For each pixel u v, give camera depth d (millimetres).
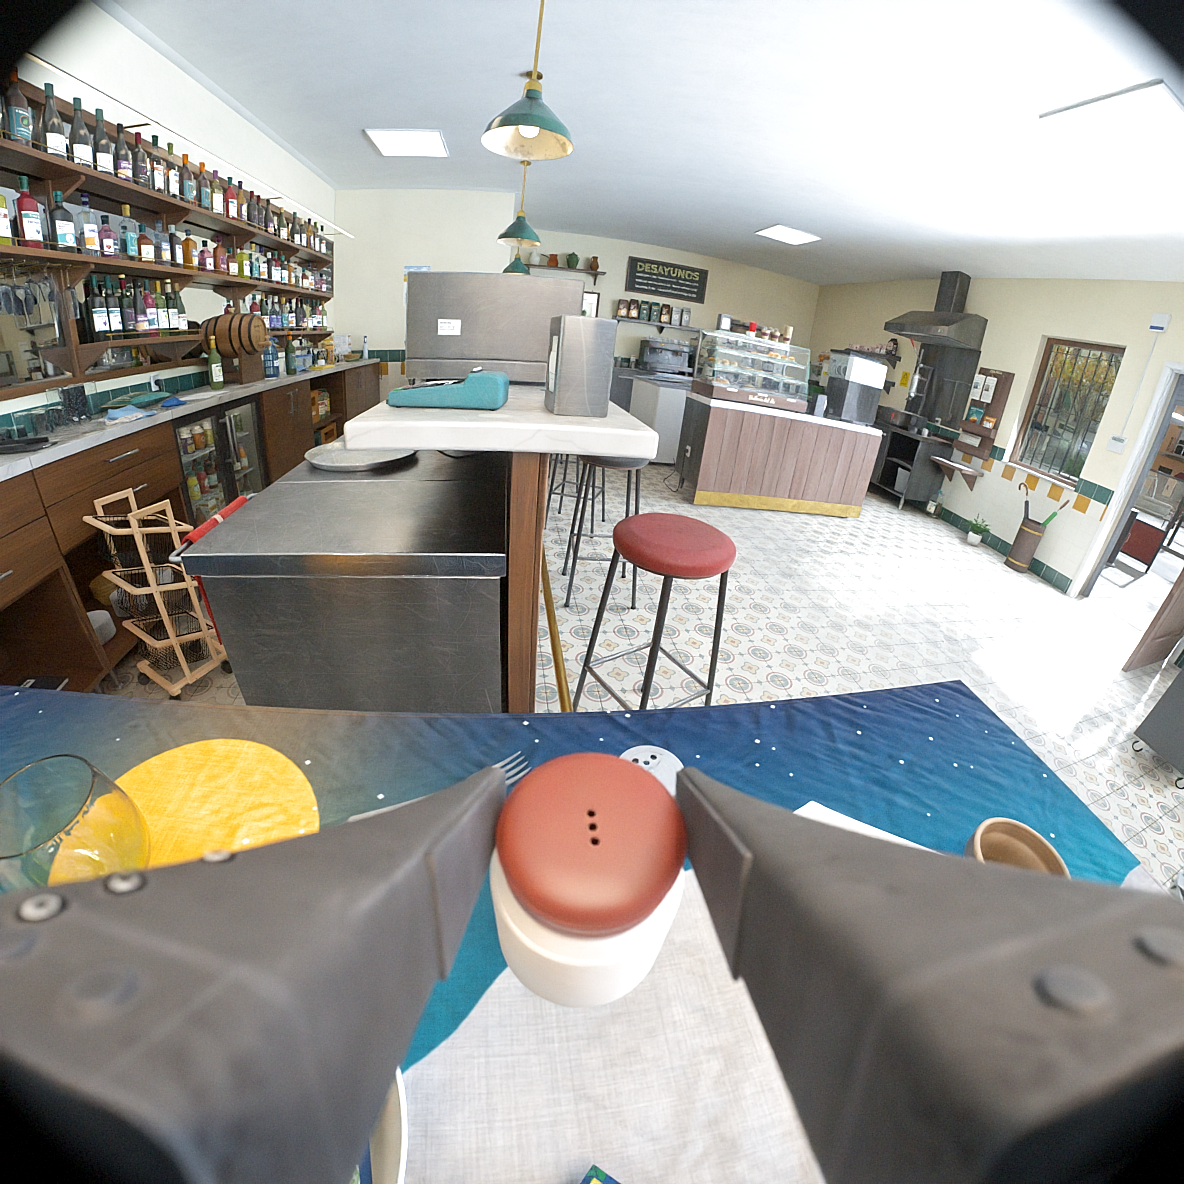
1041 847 342
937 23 1061
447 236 4338
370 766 492
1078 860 408
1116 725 1769
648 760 422
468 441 599
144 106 1334
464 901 65
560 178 3753
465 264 4532
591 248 6122
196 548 628
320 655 742
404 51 1682
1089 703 1933
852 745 595
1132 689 2077
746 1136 221
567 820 86
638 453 647
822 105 1878
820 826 59
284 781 450
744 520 3790
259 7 1182
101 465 1224
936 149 1957
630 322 6781
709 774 541
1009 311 3675
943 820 479
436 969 52
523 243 2588
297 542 680
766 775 544
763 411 3643
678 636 2202
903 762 568
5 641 1133
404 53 1700
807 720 637
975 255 3401
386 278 4438
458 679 813
